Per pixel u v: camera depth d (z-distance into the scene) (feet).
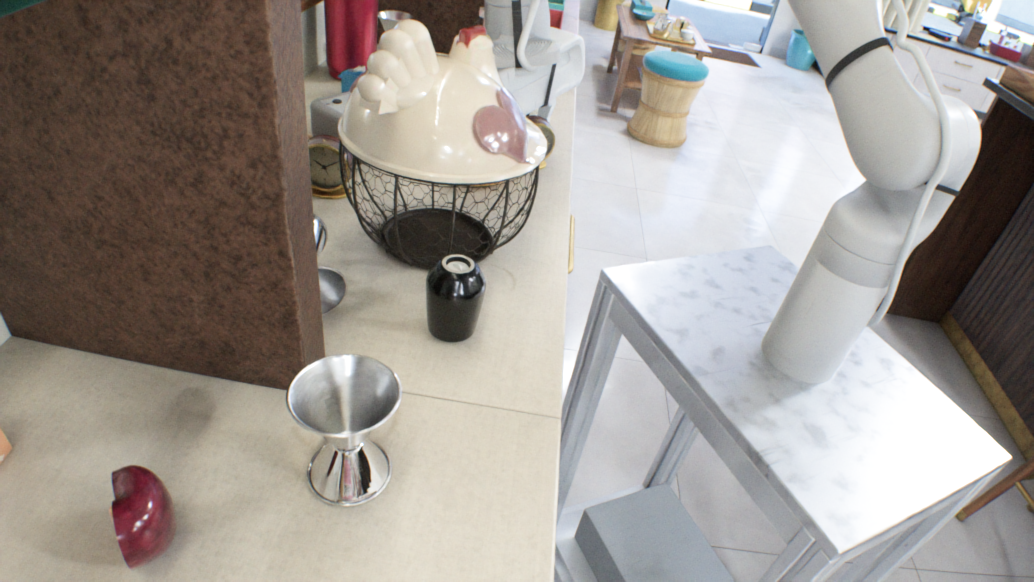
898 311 7.276
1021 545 4.717
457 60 1.679
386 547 1.178
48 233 1.218
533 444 1.431
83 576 1.026
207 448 1.293
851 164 11.346
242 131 1.032
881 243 1.839
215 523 1.160
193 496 1.197
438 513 1.254
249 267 1.222
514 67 2.267
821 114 13.702
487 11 2.126
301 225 1.216
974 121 1.656
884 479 1.895
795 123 12.796
